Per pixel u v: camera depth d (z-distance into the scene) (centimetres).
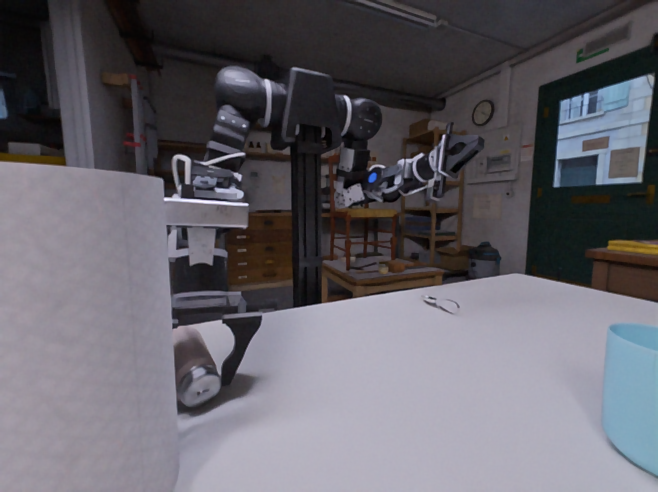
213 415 29.0
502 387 33.5
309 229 70.8
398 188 71.1
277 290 317.2
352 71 355.0
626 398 23.1
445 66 343.1
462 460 24.0
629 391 22.9
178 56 284.1
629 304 62.2
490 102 350.2
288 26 267.2
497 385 33.9
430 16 249.5
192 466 23.4
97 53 159.0
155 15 253.7
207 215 28.6
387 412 29.4
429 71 355.5
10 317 13.5
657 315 56.1
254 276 312.4
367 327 49.8
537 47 299.1
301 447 25.2
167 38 287.8
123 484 17.3
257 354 40.8
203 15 252.9
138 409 17.9
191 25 266.9
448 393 32.4
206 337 46.1
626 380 23.1
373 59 326.3
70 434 15.2
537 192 308.1
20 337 13.7
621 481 22.4
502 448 25.2
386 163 425.7
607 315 55.8
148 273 18.4
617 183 249.2
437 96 428.7
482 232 371.9
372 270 211.4
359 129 73.1
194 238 30.7
